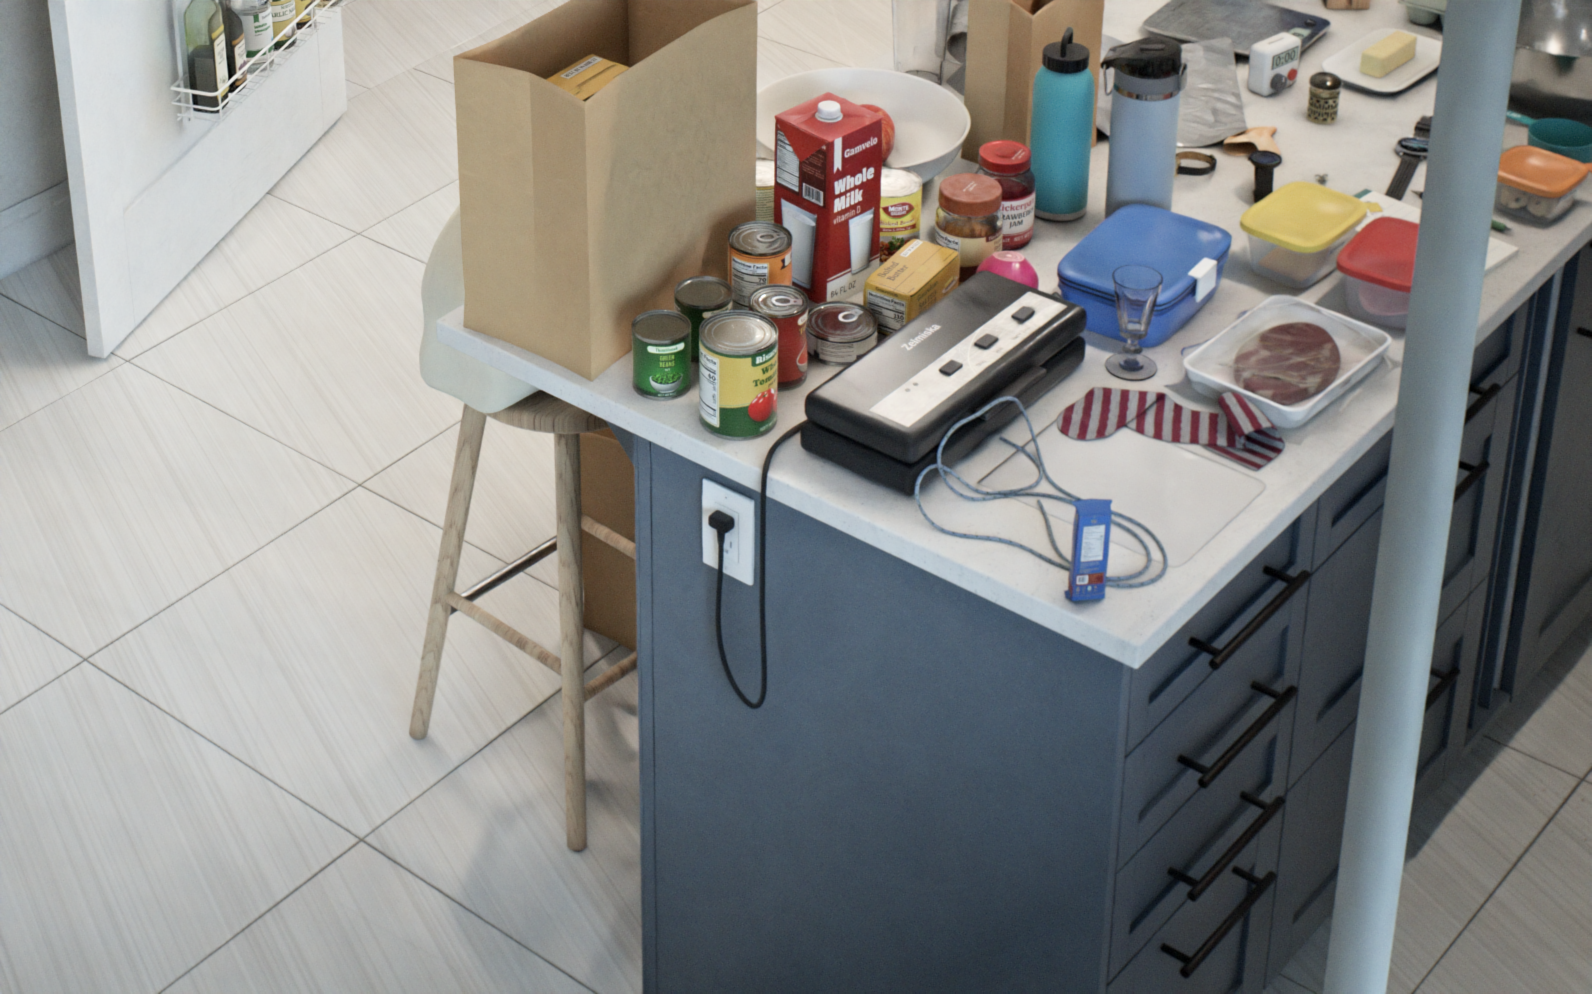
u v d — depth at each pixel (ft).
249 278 16.892
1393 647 1.450
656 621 10.410
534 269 10.245
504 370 10.399
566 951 11.559
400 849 12.179
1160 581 8.873
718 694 10.293
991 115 11.437
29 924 11.871
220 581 14.069
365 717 13.021
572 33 10.531
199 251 17.021
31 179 17.071
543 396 11.651
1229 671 9.493
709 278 10.292
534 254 10.217
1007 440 9.631
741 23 10.348
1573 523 12.215
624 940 11.601
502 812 12.367
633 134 10.004
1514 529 11.625
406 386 15.670
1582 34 12.024
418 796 12.501
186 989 11.476
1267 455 9.475
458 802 12.442
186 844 12.282
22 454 15.231
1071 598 8.778
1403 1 12.783
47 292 16.863
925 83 11.587
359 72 19.493
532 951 11.578
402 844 12.208
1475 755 12.383
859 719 9.775
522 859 12.082
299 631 13.654
